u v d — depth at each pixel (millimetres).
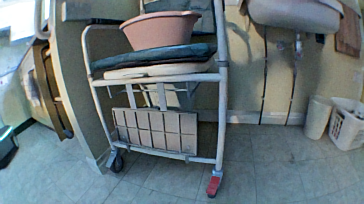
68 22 394
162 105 446
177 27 416
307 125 647
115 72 425
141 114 488
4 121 765
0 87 686
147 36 418
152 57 358
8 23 579
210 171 607
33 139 937
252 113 896
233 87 884
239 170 579
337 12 175
